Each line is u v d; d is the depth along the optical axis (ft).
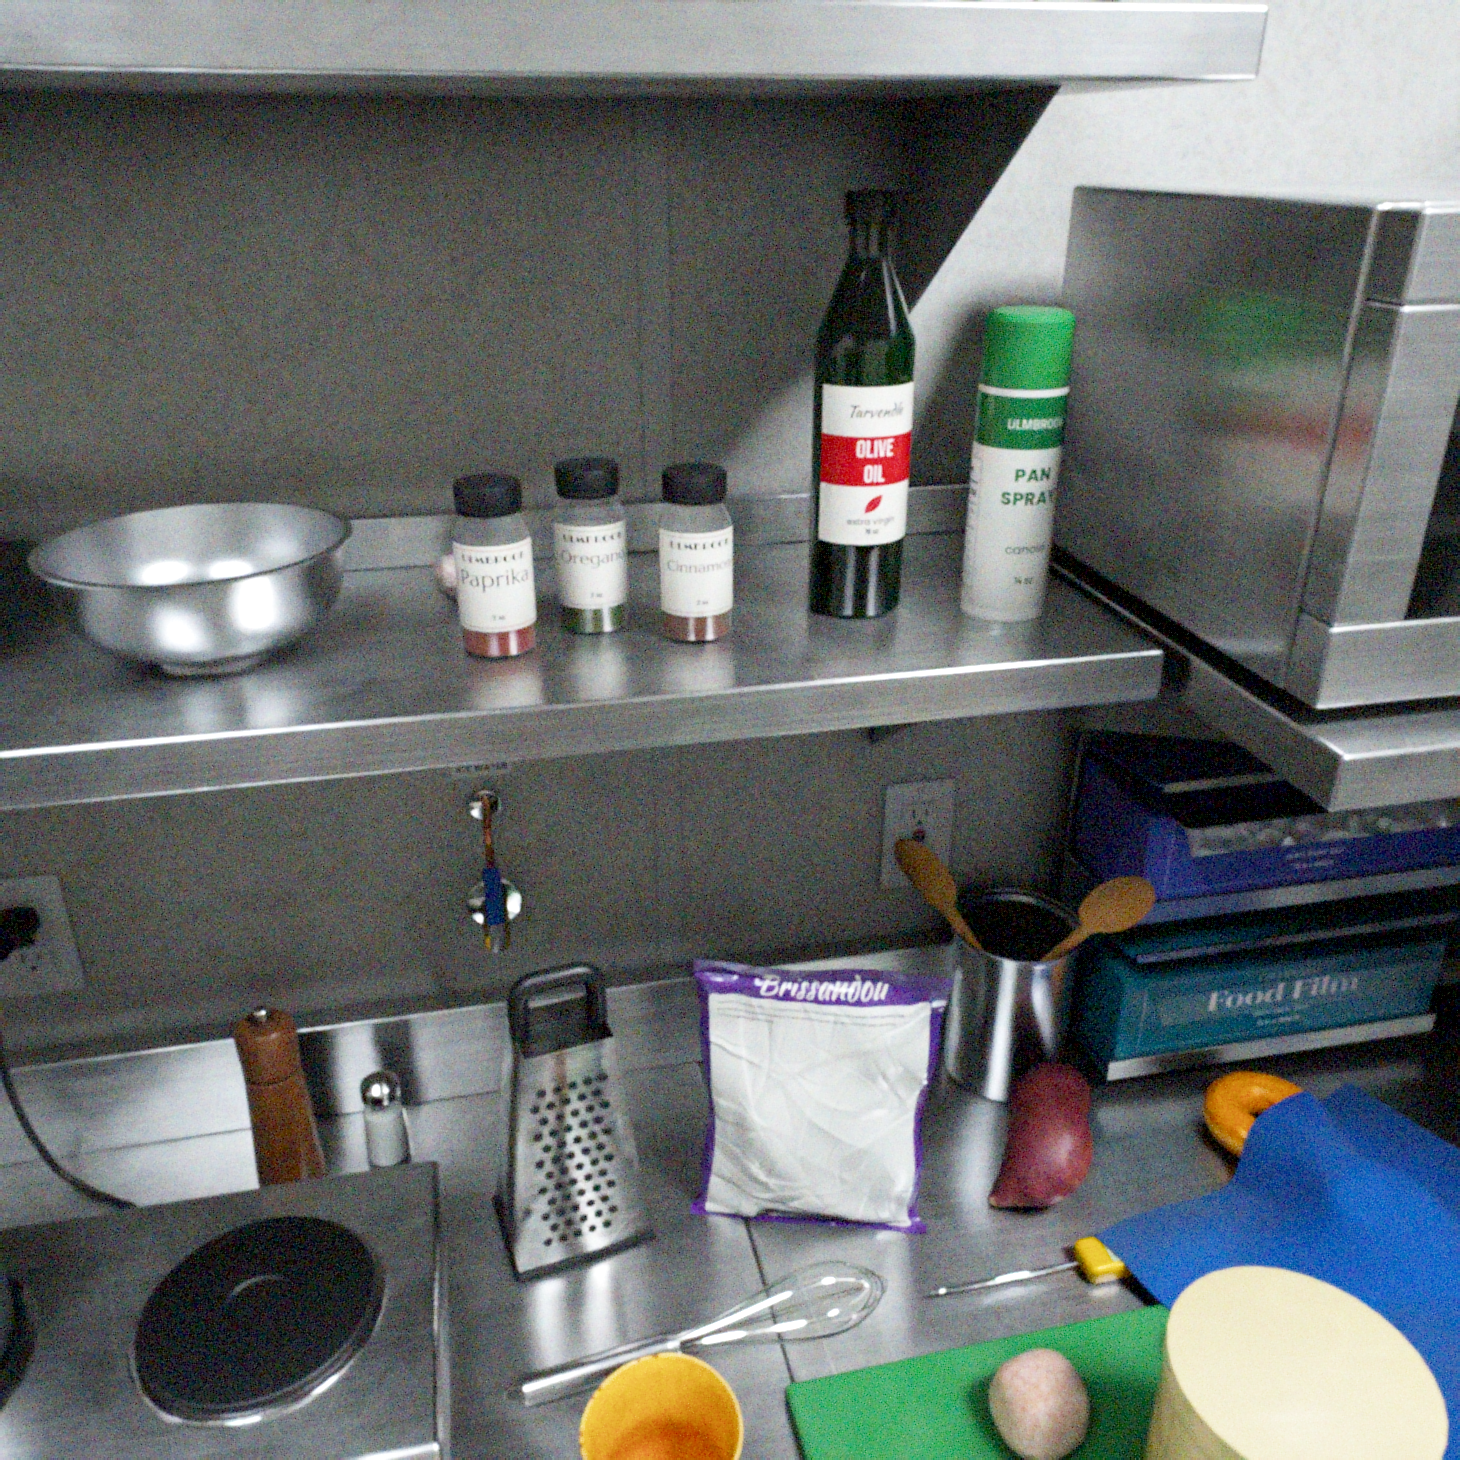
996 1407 2.772
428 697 2.427
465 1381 2.954
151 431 2.960
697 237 3.040
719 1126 3.304
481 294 2.989
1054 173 3.160
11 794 2.244
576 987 3.786
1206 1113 3.657
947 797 3.861
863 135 3.025
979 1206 3.431
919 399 3.328
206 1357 2.681
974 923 3.910
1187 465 2.566
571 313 3.050
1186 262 2.508
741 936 3.928
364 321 2.959
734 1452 2.478
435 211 2.895
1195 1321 2.476
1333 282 2.104
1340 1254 3.096
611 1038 3.068
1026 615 2.805
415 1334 2.769
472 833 3.577
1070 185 3.181
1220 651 2.636
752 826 3.769
